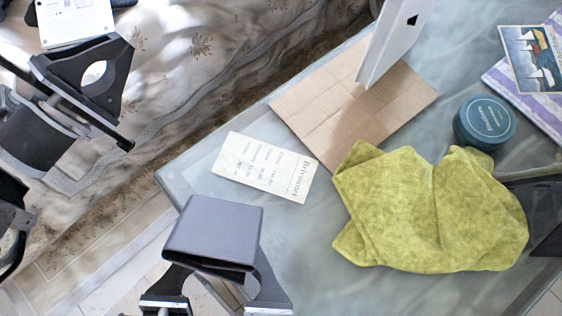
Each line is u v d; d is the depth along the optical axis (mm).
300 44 1495
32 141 357
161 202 1413
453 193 581
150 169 1455
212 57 1217
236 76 1379
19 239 383
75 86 369
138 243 1361
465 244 562
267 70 1447
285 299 376
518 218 577
